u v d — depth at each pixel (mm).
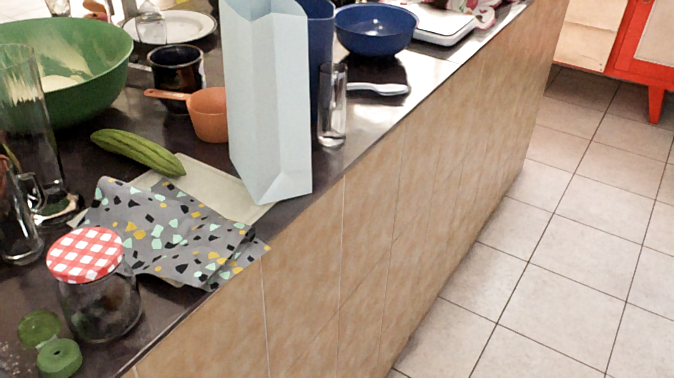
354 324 1118
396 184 1038
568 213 2108
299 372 949
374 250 1063
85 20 962
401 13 1152
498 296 1766
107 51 964
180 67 856
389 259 1170
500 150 1789
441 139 1187
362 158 862
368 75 1063
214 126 835
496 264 1881
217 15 1296
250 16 699
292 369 917
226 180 781
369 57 1084
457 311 1713
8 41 944
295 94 674
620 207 2146
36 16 3579
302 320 881
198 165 810
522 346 1614
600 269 1874
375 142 876
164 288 620
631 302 1760
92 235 541
